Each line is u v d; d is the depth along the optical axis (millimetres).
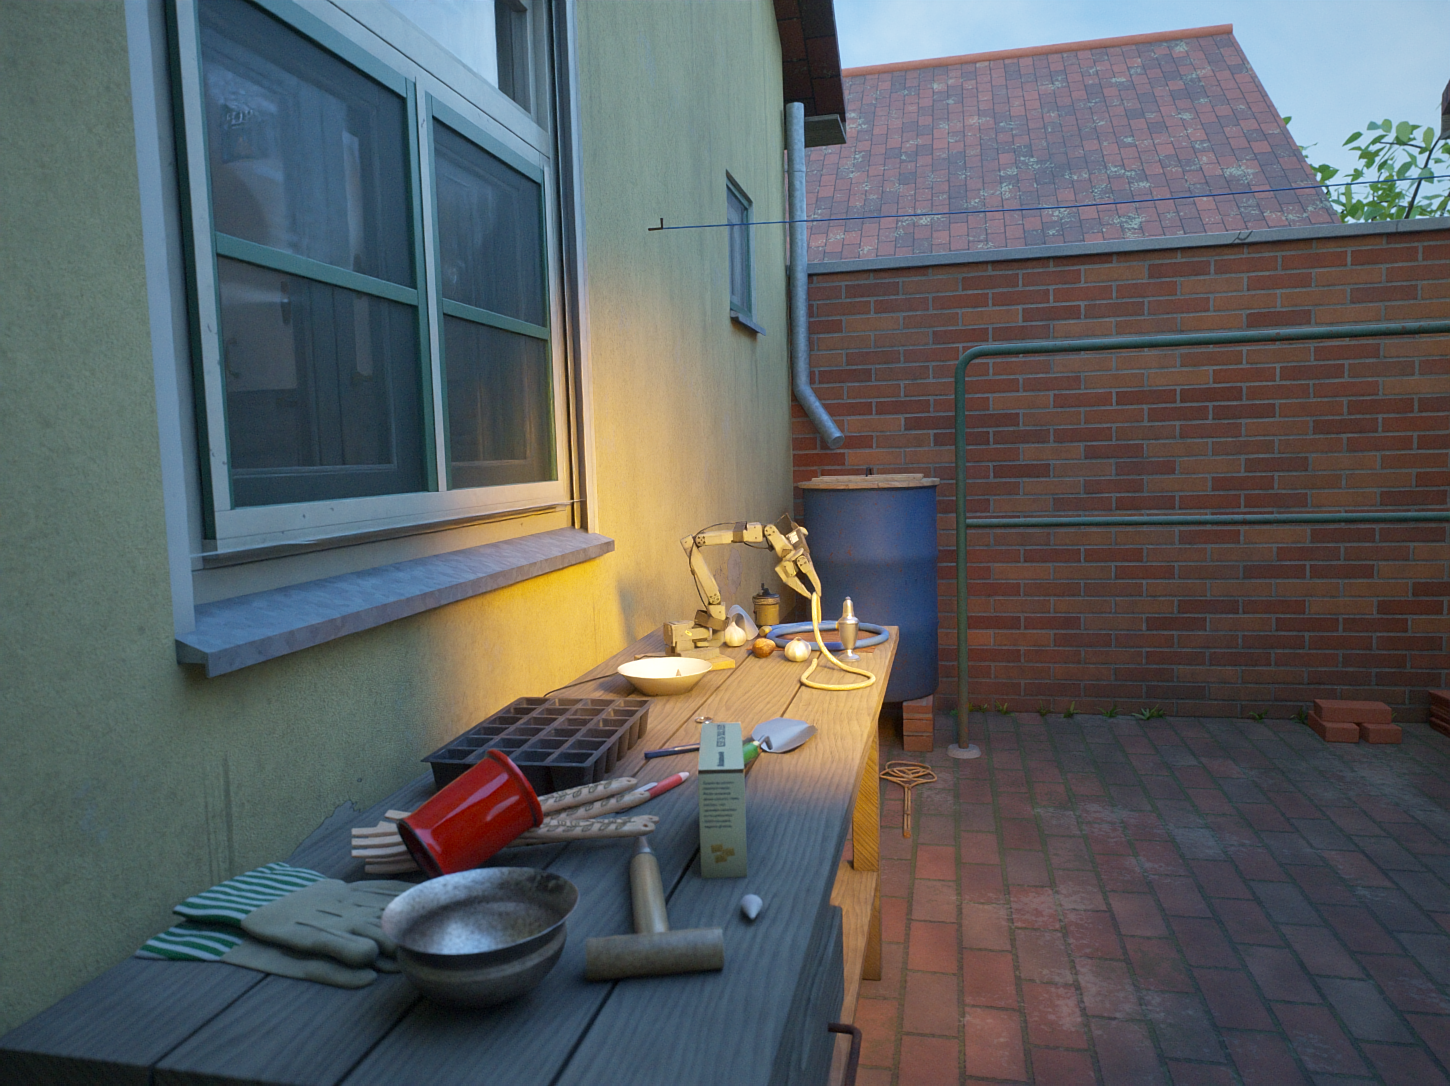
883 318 4599
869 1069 2004
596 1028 735
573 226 2076
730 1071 679
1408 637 4240
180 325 1045
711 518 3136
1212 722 4370
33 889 814
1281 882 2784
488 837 966
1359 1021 2115
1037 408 4486
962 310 4519
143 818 926
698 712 1624
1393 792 3452
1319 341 4212
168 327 971
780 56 4549
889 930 2578
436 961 720
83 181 869
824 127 4688
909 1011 2205
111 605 893
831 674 1868
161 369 962
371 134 1383
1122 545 4459
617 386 2262
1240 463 4323
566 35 2043
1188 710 4461
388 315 1480
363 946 817
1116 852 3022
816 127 4684
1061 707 4582
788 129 4540
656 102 2593
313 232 1252
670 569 2672
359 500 1327
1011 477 4538
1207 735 4181
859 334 4629
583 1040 722
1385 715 4035
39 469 824
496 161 1766
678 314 2780
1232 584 4374
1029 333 4465
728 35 3463
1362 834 3099
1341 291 4177
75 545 857
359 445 1346
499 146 1761
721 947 804
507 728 1386
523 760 1268
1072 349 3797
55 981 833
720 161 3318
